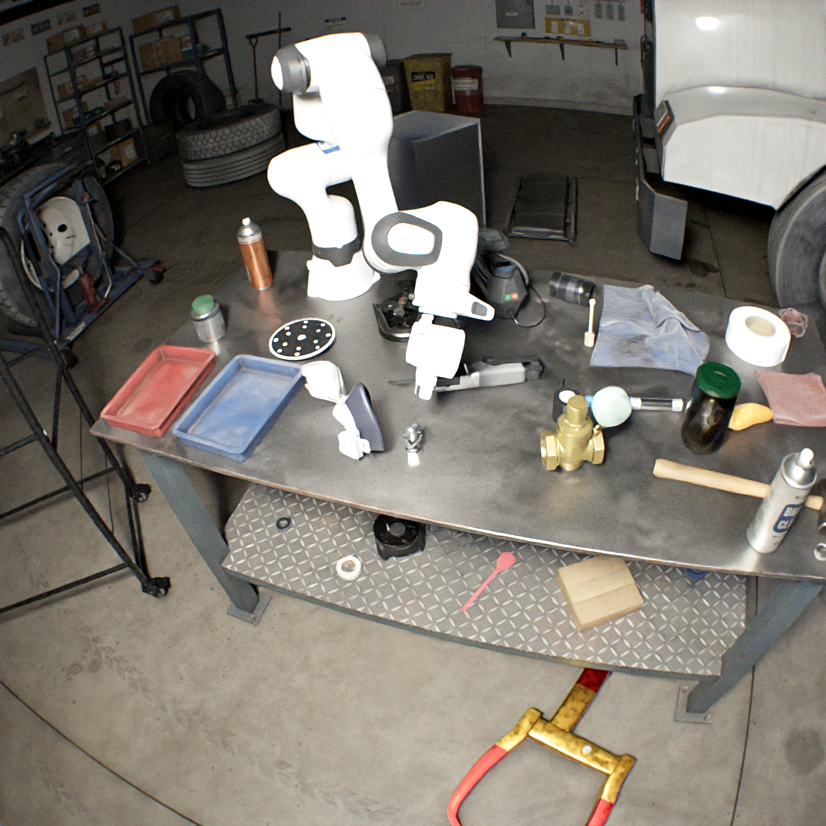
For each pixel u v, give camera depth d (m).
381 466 0.999
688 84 2.251
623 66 5.364
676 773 1.171
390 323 1.272
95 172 5.314
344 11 5.881
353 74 0.826
